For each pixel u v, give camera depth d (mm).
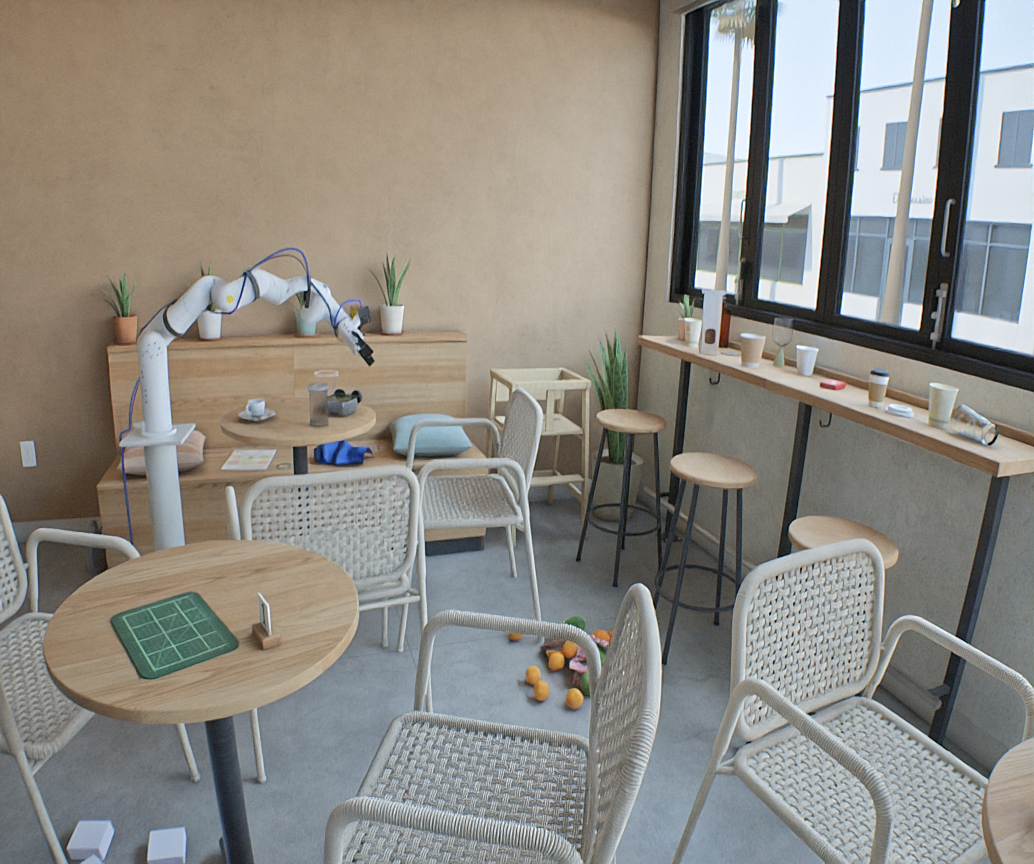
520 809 1242
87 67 2740
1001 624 1881
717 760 1335
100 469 3203
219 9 2865
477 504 2698
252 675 1044
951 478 2057
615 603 2935
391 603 1980
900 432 1883
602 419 3044
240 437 2287
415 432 2873
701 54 3334
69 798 1694
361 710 2193
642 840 1721
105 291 3015
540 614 2830
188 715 954
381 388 3428
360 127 3216
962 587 2023
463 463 2383
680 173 3533
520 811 1237
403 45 3177
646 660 1028
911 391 2202
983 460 1614
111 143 2861
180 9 2809
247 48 2953
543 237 3660
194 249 3108
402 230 3412
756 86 2954
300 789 1840
